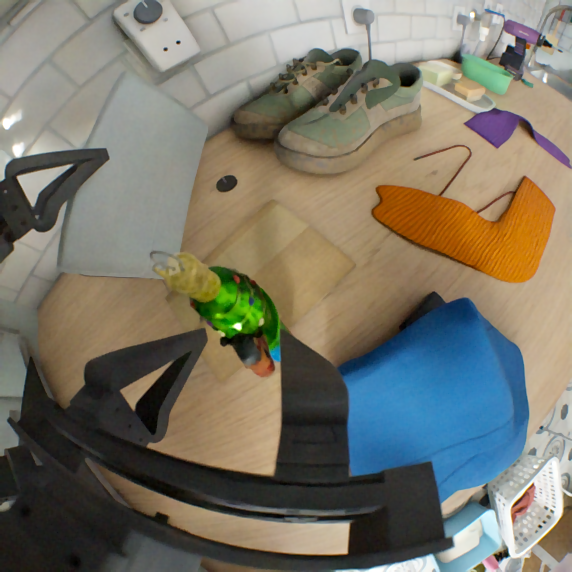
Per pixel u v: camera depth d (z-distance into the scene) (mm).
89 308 339
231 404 207
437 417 104
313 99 218
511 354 88
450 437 97
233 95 272
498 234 118
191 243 279
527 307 92
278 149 220
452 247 148
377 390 137
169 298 265
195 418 217
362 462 140
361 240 197
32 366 341
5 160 171
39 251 345
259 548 142
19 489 171
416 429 117
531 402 66
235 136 314
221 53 193
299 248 217
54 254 373
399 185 189
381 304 176
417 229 167
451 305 111
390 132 193
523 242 97
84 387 77
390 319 169
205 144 338
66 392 321
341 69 176
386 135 197
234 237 251
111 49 130
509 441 60
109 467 66
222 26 148
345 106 162
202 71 215
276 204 241
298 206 234
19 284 365
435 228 157
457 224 145
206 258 258
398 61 213
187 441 213
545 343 70
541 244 81
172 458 53
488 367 77
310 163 209
